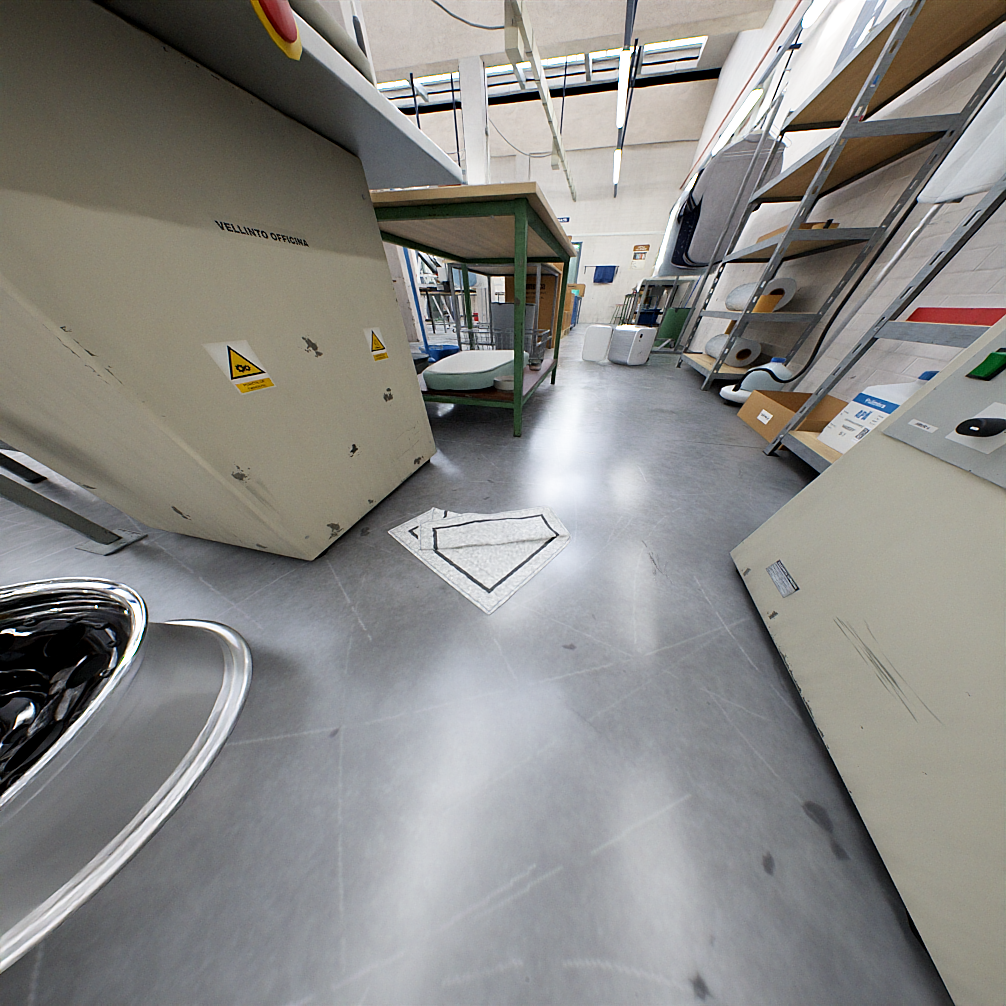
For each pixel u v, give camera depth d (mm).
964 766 238
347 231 506
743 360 1954
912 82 1271
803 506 452
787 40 2381
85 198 256
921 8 910
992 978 204
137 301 296
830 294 1436
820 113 1492
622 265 7784
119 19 254
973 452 271
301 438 505
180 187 308
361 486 678
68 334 262
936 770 252
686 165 6306
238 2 243
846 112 1482
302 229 435
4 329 268
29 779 215
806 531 437
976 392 278
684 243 2533
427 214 737
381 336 638
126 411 325
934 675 266
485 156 4767
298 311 454
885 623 313
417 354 1694
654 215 6967
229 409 393
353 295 546
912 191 1162
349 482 638
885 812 280
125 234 281
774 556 489
